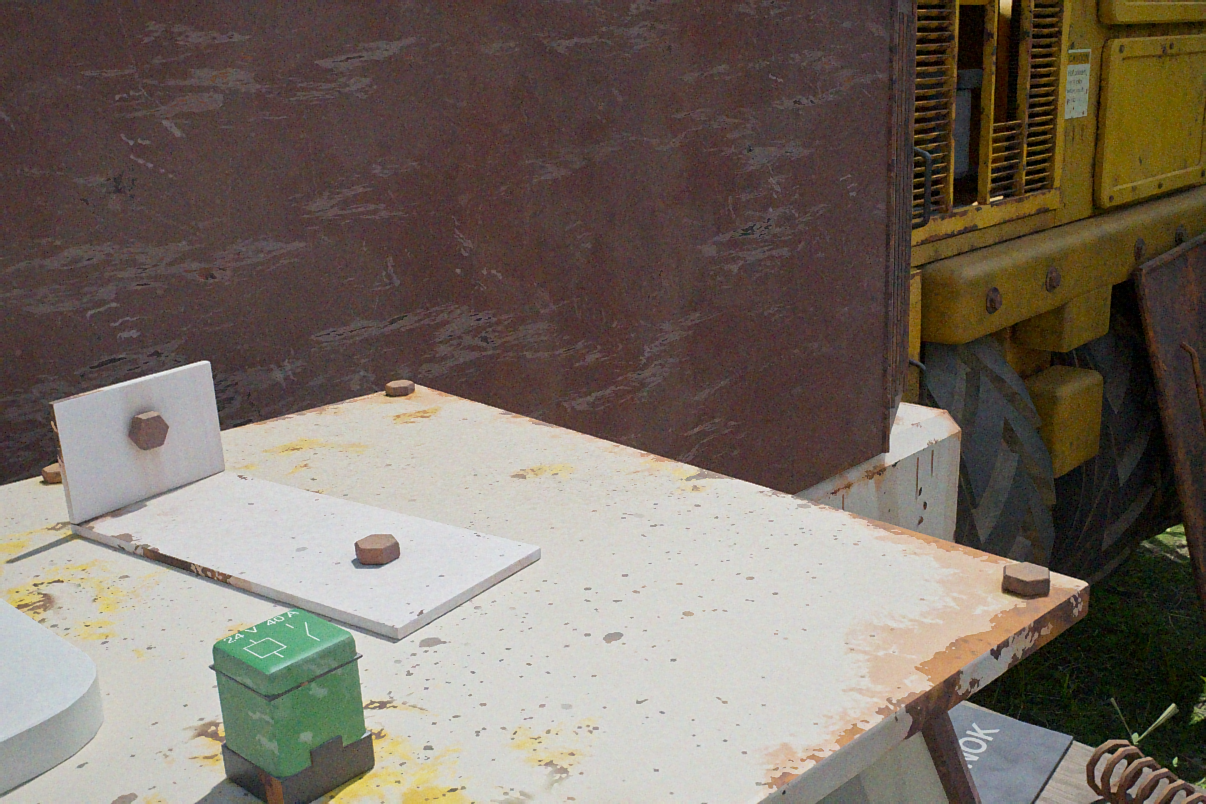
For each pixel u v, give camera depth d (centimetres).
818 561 44.6
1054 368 306.3
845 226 126.5
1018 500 267.2
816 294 125.0
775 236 118.7
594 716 34.8
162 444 53.2
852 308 130.0
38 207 68.0
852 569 43.8
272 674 29.9
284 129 78.2
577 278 99.7
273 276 79.5
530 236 95.2
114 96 70.0
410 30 83.8
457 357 92.2
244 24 75.0
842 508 136.7
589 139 98.2
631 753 32.8
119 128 70.5
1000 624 39.0
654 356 108.3
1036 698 338.6
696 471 55.1
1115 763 109.7
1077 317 284.2
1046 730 123.3
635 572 44.5
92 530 50.3
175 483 54.9
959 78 283.1
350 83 81.1
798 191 119.9
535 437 61.4
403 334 88.3
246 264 77.9
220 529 49.6
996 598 40.9
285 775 30.6
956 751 44.1
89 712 34.8
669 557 45.7
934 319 248.2
